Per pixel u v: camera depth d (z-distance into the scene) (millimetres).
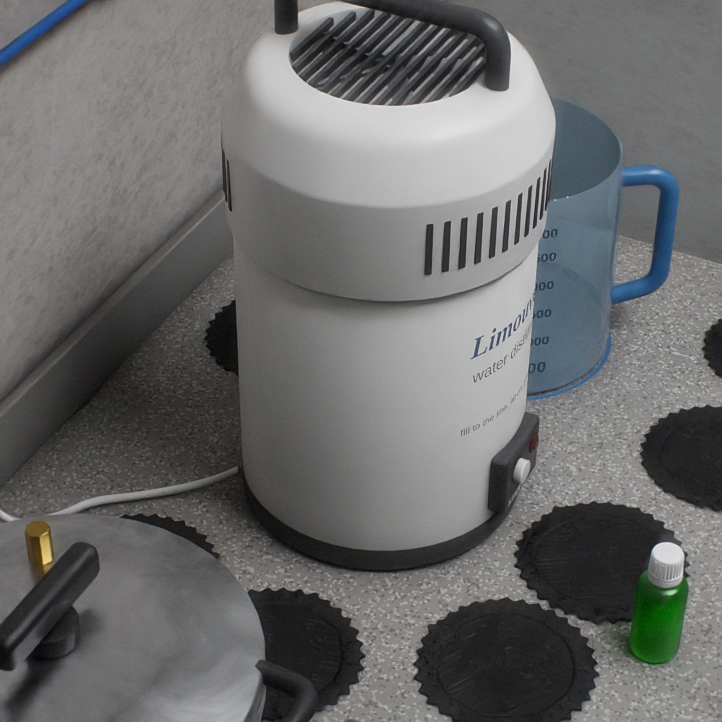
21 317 1330
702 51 1553
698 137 1601
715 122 1585
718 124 1585
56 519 1057
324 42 1167
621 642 1244
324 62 1154
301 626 1247
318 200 1105
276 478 1276
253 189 1136
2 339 1316
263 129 1119
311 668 1218
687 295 1549
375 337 1163
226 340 1487
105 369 1439
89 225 1380
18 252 1302
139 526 1054
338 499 1253
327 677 1212
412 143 1091
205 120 1497
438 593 1276
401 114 1100
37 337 1358
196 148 1497
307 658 1225
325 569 1291
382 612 1261
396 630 1248
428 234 1113
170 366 1462
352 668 1217
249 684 965
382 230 1108
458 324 1171
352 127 1093
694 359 1483
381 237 1112
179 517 1329
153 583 1006
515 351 1232
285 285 1165
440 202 1102
